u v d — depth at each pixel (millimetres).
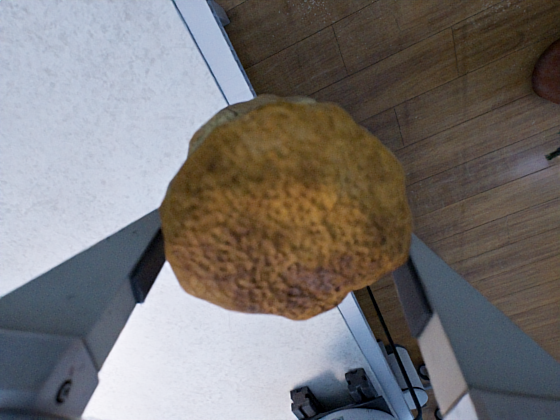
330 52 1091
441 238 1498
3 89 347
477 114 1217
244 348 571
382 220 72
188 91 355
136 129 373
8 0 309
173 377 603
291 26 1049
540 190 1392
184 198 69
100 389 611
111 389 613
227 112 88
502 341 68
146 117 367
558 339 1892
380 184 70
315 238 71
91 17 318
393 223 75
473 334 68
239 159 64
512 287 1672
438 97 1180
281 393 643
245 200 64
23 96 351
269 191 64
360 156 66
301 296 83
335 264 74
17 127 367
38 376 52
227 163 64
